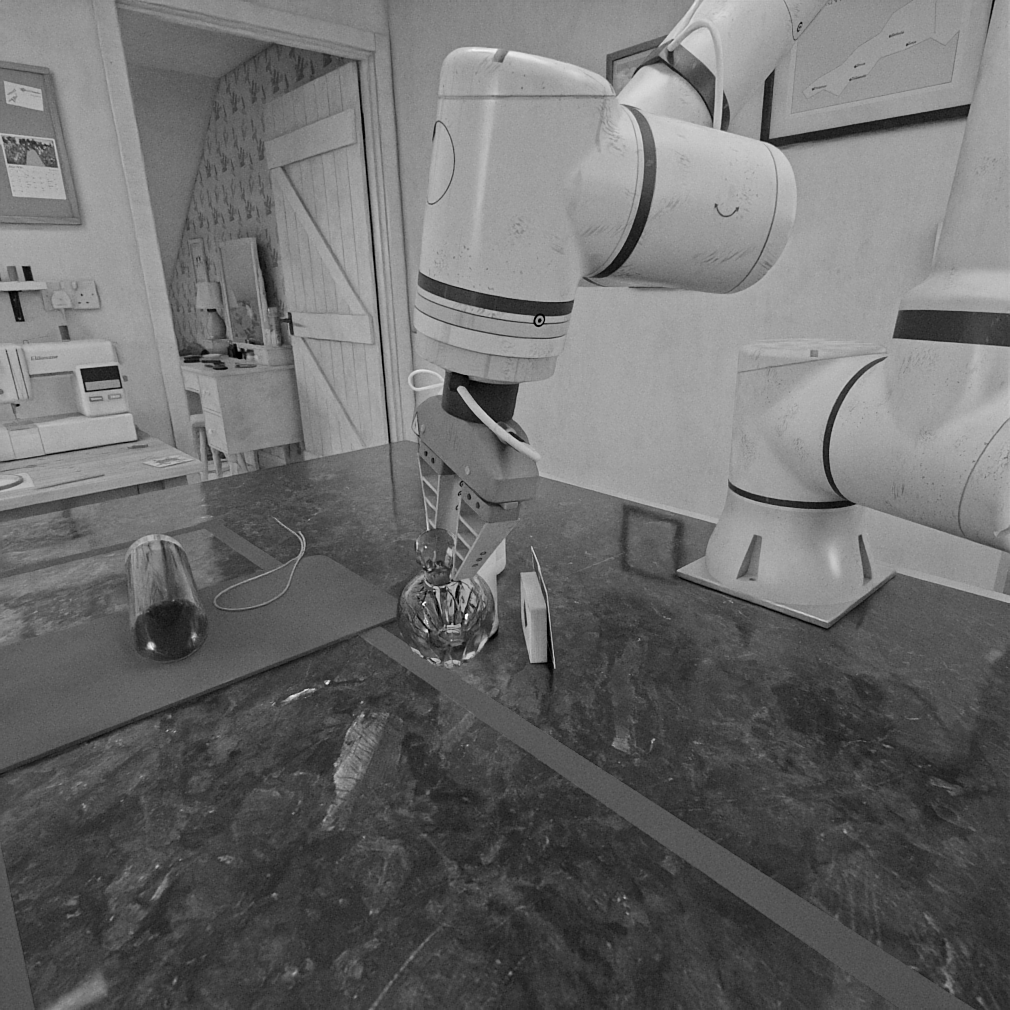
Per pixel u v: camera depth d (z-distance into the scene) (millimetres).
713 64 530
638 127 384
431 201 388
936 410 583
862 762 540
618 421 2136
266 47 3227
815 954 390
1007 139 540
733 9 532
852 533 779
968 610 774
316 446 3593
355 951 399
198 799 520
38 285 1914
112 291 2129
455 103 356
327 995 375
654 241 406
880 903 420
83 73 1963
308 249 3165
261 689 659
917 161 1384
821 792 511
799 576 771
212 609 815
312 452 3637
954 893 426
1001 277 552
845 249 1525
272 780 538
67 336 1940
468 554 476
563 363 2256
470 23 2218
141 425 2269
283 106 3034
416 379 2930
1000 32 545
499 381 427
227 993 377
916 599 803
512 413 459
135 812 509
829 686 640
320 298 3187
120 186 2083
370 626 765
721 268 441
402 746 573
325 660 706
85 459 1824
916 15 1321
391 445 1620
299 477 1374
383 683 663
